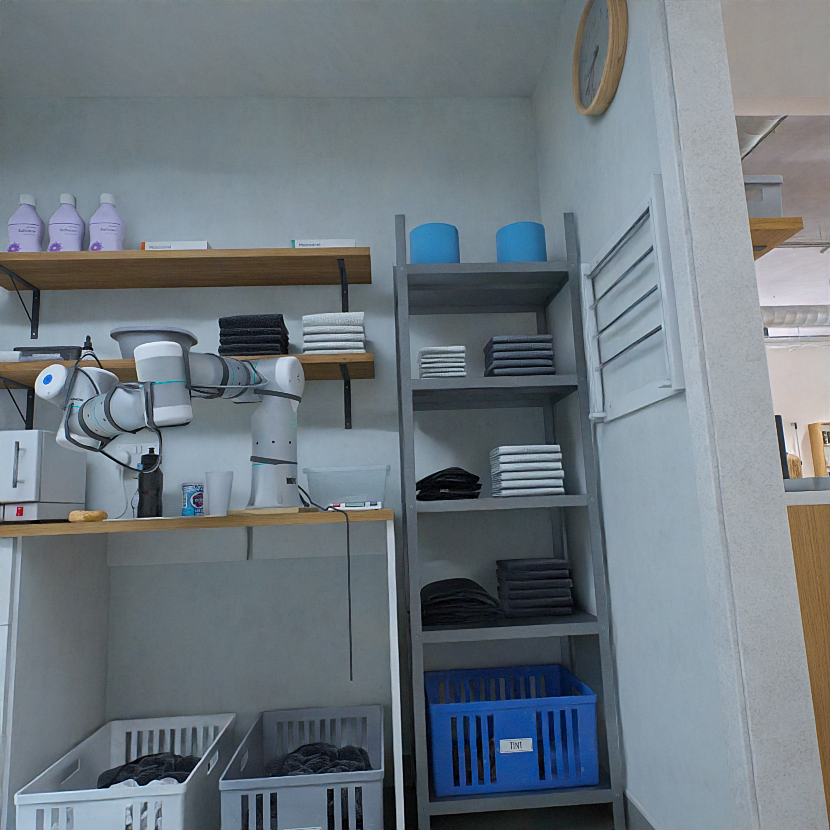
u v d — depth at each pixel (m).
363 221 2.287
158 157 2.279
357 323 2.001
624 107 1.541
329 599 2.070
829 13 2.052
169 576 2.052
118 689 1.989
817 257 5.996
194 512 1.936
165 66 2.165
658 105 1.326
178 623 2.031
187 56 2.122
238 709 2.000
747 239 1.234
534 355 1.943
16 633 1.513
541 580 1.846
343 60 2.172
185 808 1.458
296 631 2.048
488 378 1.809
